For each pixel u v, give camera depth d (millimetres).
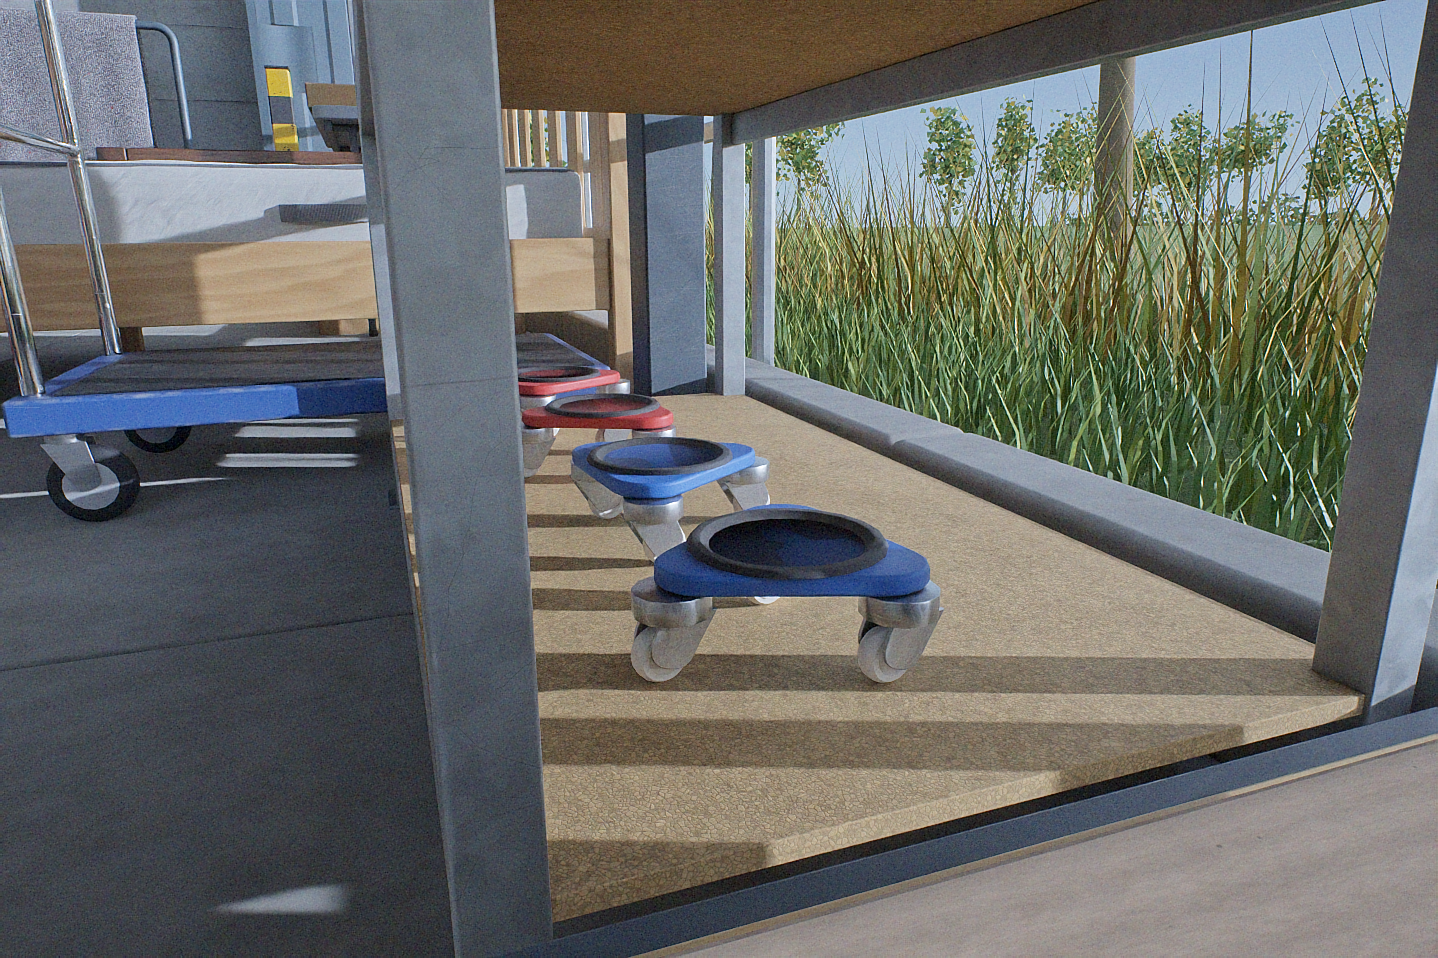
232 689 752
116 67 3517
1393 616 475
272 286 1638
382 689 750
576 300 1829
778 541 533
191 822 583
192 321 1608
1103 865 118
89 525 1173
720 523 558
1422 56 432
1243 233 1871
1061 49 669
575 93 1056
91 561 1045
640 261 1467
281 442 1622
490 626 308
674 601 481
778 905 212
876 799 402
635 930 205
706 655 537
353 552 1068
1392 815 127
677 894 517
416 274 273
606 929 206
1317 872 116
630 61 855
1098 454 1268
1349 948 104
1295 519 1022
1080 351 2402
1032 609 598
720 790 409
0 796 612
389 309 1173
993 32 737
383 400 1240
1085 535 755
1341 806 129
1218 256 2469
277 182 1644
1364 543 480
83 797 610
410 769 639
